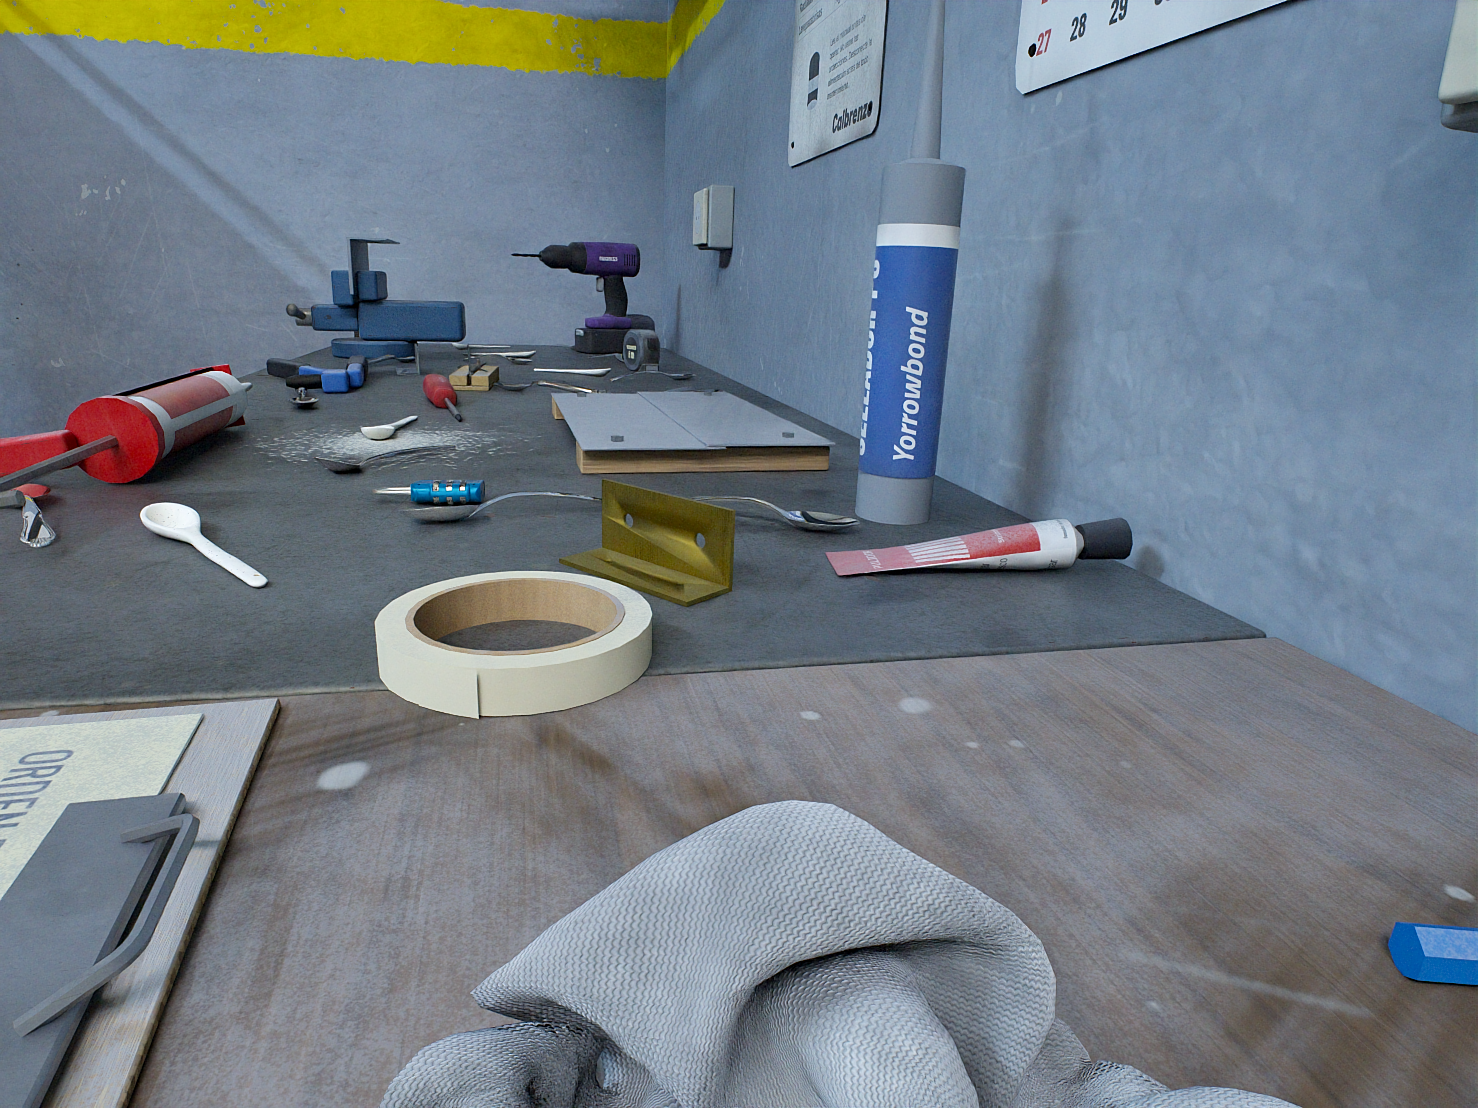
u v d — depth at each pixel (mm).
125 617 359
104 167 1800
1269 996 182
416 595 348
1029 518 598
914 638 372
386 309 1527
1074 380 543
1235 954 194
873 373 541
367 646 342
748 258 1315
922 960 146
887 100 803
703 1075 119
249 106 1827
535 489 610
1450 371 316
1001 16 608
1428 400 324
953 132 683
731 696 312
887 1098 115
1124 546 462
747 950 123
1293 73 376
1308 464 378
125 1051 154
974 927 134
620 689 312
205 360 1952
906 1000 129
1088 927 202
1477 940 183
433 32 1862
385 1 1825
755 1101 127
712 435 710
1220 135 419
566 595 370
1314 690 334
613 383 1280
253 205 1883
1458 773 275
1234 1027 174
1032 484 593
